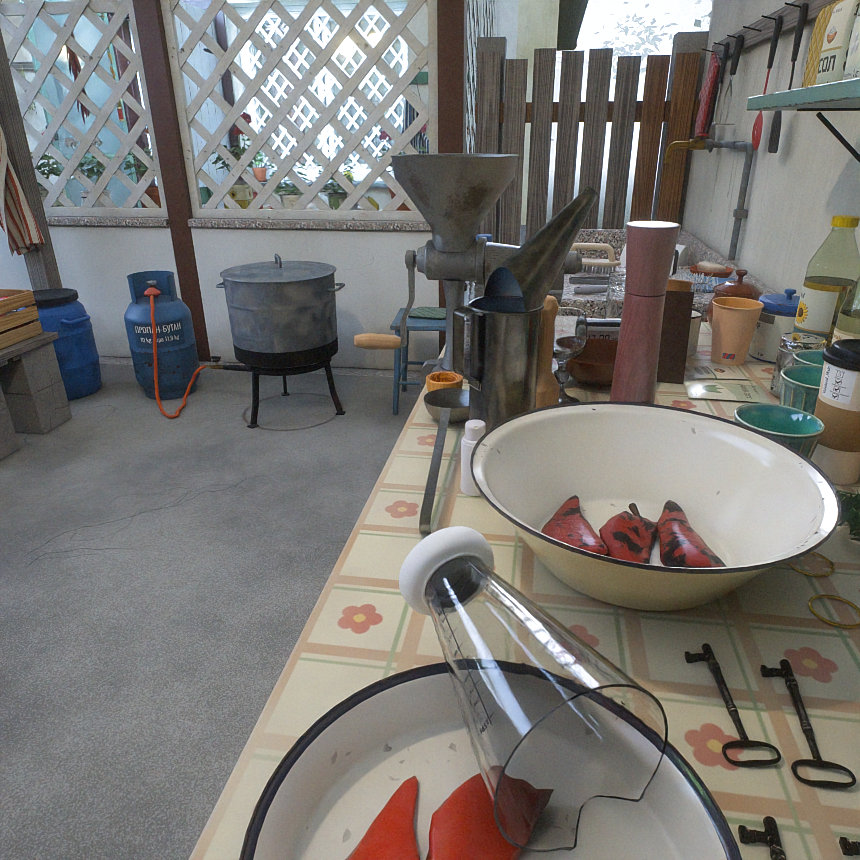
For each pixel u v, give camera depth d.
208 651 1.645
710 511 0.723
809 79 1.495
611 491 0.777
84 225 3.505
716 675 0.521
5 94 3.017
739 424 0.737
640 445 0.782
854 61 1.026
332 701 0.507
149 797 1.283
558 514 0.727
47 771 1.337
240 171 3.327
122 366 3.676
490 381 0.819
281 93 5.552
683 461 0.760
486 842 0.390
